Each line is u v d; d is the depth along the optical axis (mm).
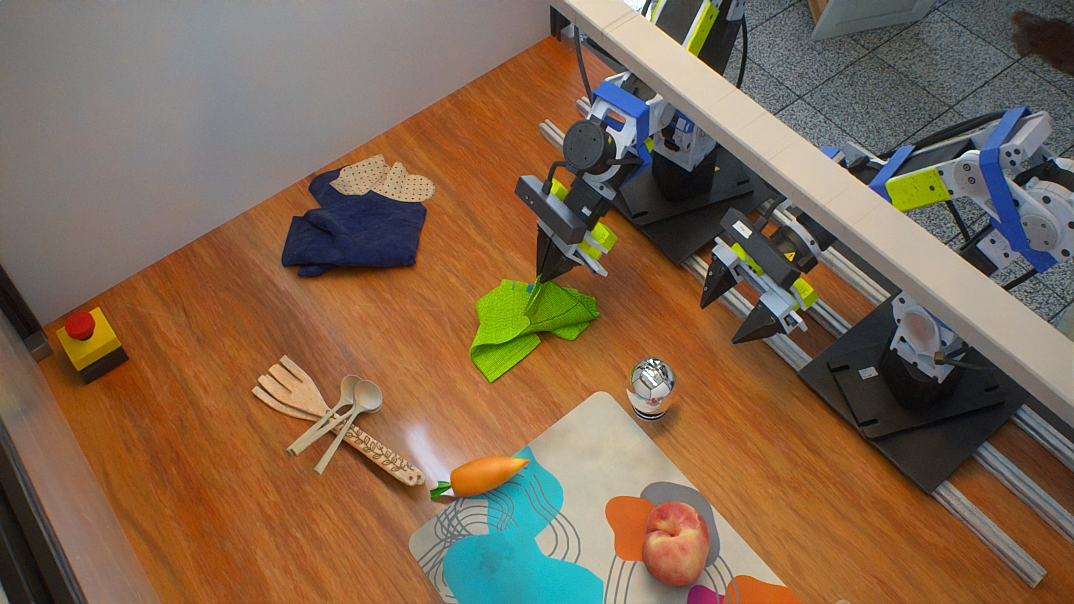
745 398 1391
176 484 1346
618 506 1299
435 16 1659
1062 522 1247
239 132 1537
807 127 2915
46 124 1325
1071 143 2836
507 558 1263
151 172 1476
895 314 1271
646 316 1481
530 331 1440
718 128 684
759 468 1327
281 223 1618
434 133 1730
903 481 1309
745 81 3042
